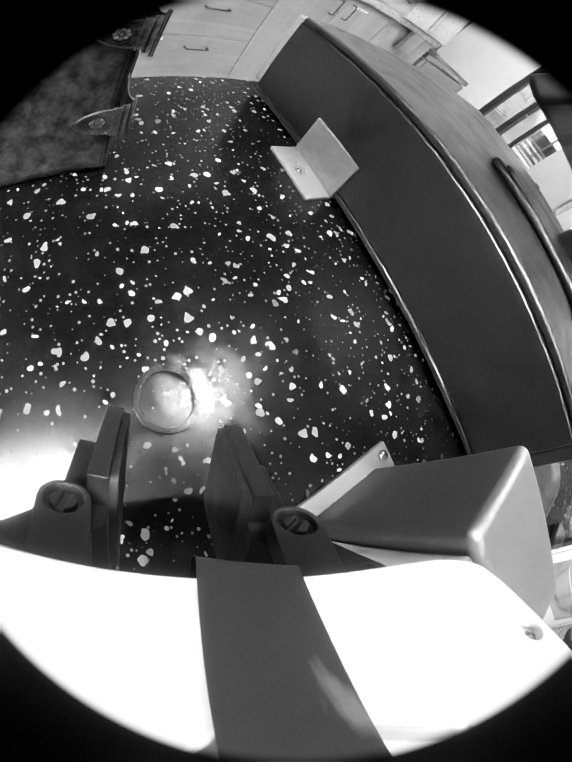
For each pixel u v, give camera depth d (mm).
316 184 248
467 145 209
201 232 187
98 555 58
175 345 163
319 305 216
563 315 202
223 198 202
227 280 187
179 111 205
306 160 250
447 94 289
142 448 142
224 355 175
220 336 176
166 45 801
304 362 198
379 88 177
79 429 129
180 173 190
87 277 146
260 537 72
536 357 181
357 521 142
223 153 213
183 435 153
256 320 190
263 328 191
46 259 135
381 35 1097
